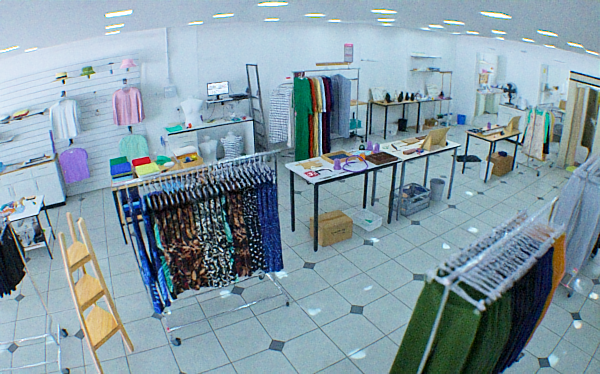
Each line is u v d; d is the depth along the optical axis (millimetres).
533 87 7180
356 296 3151
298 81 5187
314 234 3768
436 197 4887
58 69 4359
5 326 2292
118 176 3608
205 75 5780
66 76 4288
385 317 2871
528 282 1459
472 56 8544
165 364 2329
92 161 5160
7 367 1866
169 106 5628
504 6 1750
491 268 1534
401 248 3861
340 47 7000
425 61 8433
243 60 6047
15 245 1855
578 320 2428
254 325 2809
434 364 1498
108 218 4453
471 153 6927
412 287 3226
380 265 3585
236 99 5875
